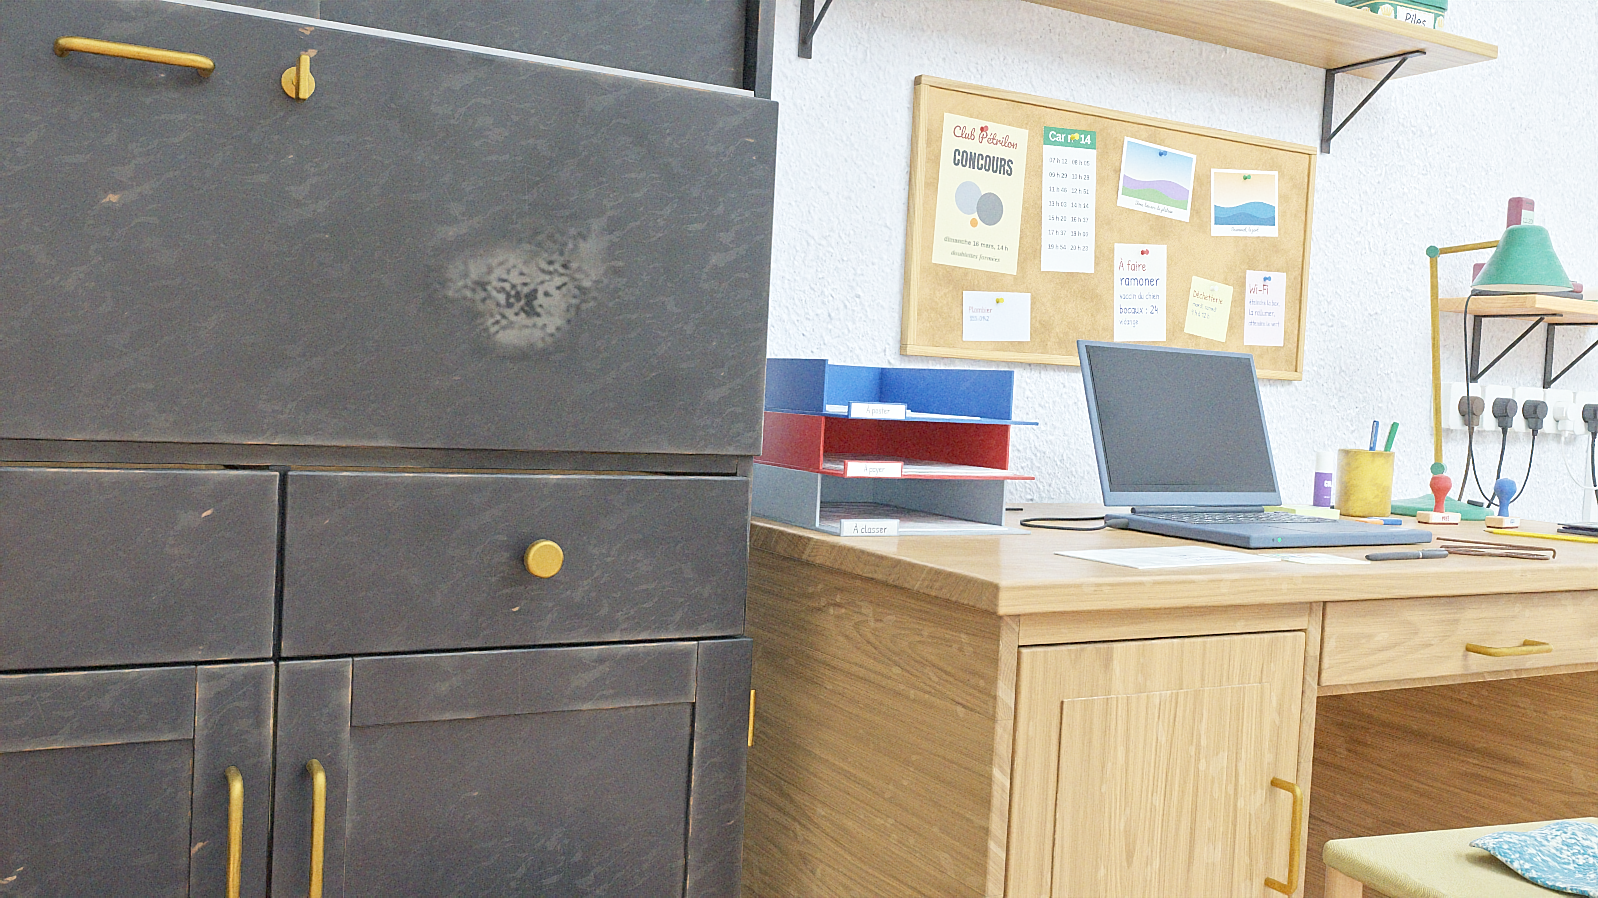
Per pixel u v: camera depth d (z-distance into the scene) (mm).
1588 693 1713
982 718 1209
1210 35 2136
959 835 1234
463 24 1237
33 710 1065
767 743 1559
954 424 1703
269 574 1143
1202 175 2176
